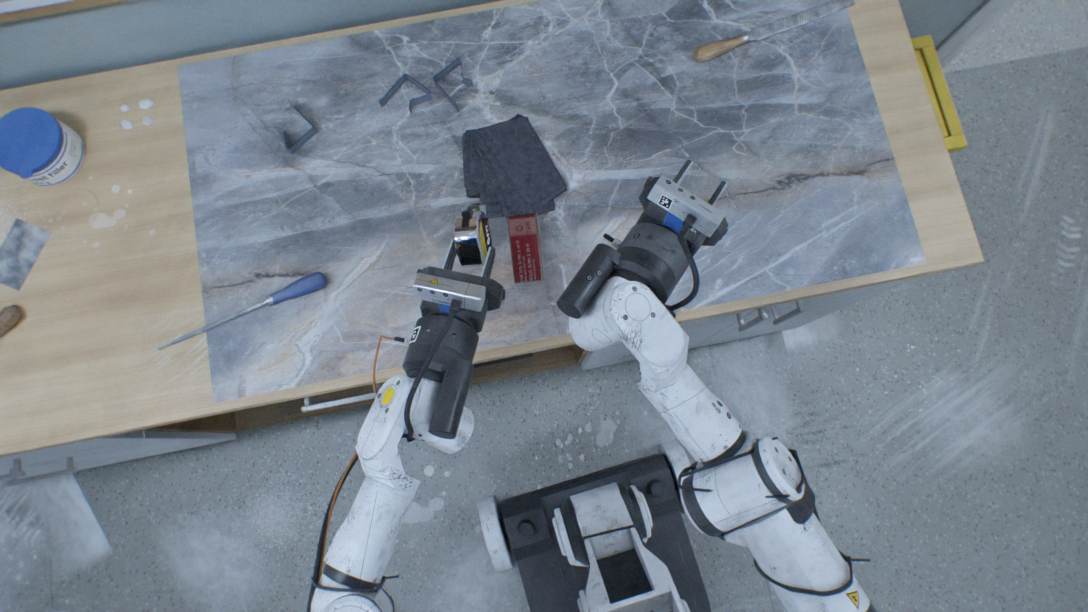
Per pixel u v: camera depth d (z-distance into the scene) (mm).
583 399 2066
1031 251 2149
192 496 2015
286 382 1177
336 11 1285
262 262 1217
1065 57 2274
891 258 1216
